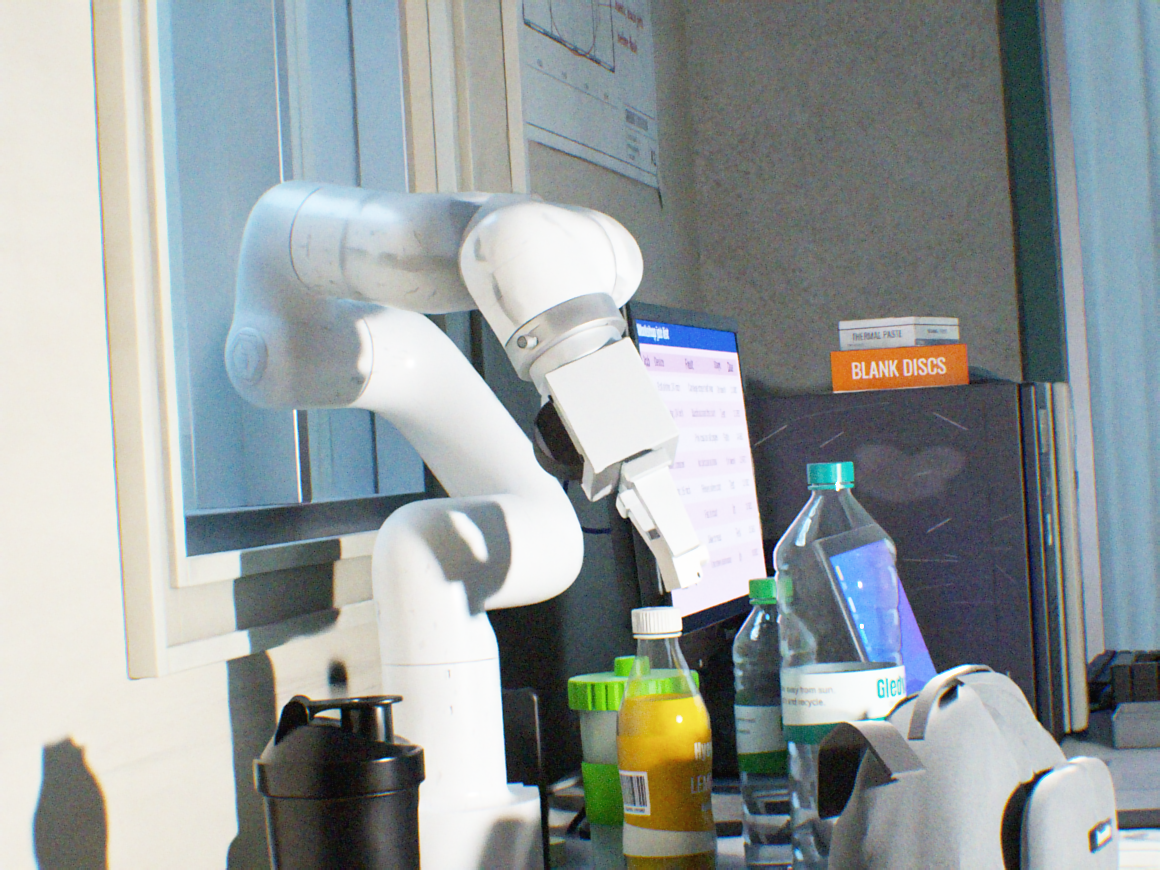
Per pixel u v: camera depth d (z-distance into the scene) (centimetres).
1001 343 389.9
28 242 162.7
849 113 394.1
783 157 396.1
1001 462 257.1
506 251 175.4
